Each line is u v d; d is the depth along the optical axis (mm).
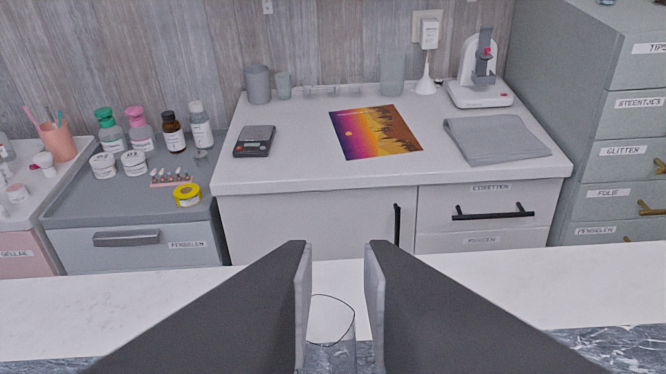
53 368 590
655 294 640
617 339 582
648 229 992
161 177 1118
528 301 641
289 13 1205
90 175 1179
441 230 1034
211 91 1322
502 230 1038
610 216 969
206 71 1288
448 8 1206
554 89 1006
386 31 1236
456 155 970
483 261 708
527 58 1137
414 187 967
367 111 1158
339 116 1143
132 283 708
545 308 630
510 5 1205
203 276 712
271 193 968
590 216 968
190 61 1271
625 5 890
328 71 1295
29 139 1304
